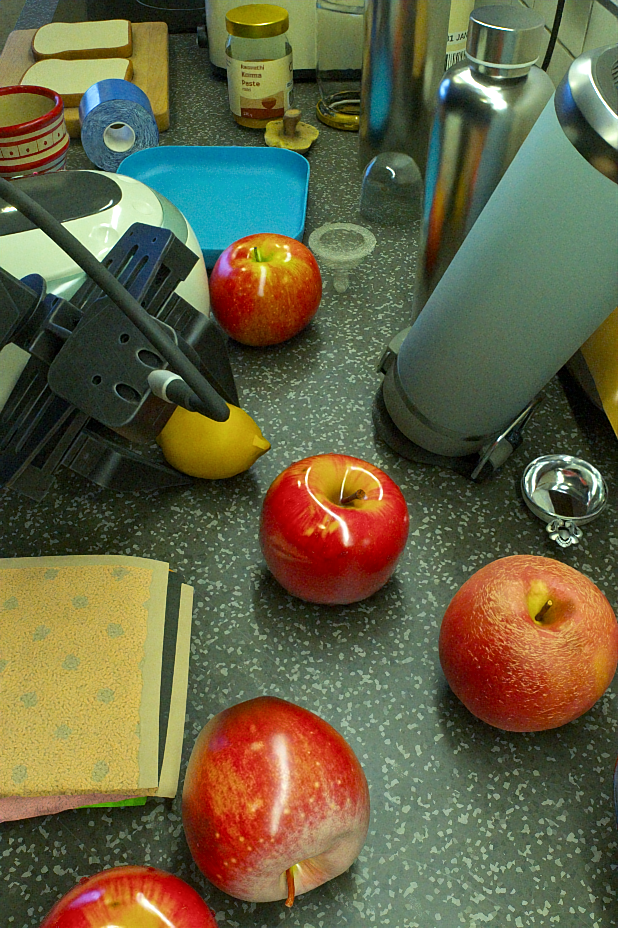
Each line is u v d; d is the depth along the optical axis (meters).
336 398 0.546
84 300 0.427
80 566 0.419
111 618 0.397
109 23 0.960
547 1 0.823
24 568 0.418
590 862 0.342
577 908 0.329
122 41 0.917
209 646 0.416
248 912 0.329
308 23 0.868
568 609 0.350
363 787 0.312
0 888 0.335
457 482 0.494
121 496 0.486
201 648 0.415
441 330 0.420
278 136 0.790
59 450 0.406
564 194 0.325
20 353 0.449
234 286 0.539
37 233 0.444
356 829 0.303
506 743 0.379
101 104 0.716
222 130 0.832
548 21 0.826
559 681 0.335
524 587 0.355
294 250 0.554
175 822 0.355
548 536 0.465
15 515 0.476
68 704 0.365
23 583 0.411
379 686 0.400
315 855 0.296
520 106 0.445
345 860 0.306
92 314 0.331
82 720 0.359
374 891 0.335
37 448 0.386
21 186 0.468
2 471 0.395
